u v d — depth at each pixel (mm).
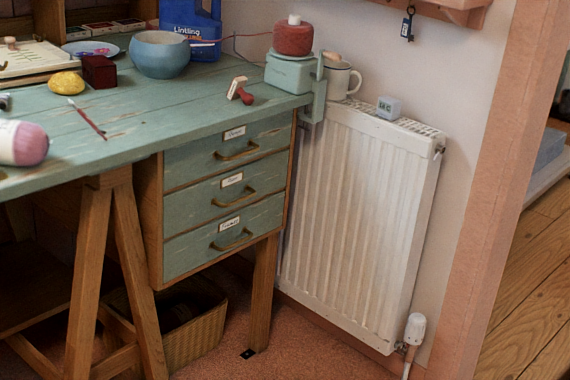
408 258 1622
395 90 1620
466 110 1510
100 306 1676
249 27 1883
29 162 1078
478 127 1502
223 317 1882
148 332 1520
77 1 1843
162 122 1317
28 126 1072
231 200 1521
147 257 1431
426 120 1587
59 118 1288
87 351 1394
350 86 1707
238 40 1927
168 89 1483
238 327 2005
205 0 1969
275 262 1796
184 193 1394
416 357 1830
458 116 1528
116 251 1513
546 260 2506
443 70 1518
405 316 1751
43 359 1494
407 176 1554
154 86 1492
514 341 2068
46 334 1901
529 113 1405
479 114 1491
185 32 1636
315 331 2022
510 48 1385
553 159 2974
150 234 1397
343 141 1645
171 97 1442
